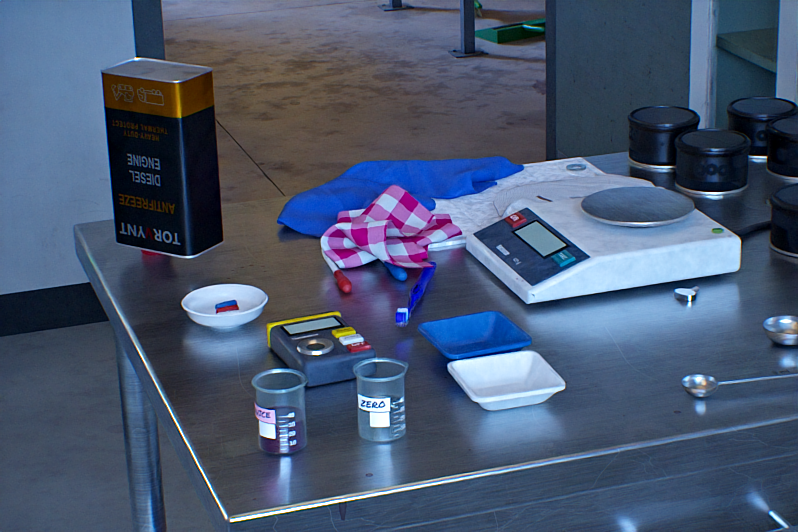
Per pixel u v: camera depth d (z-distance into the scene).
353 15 7.023
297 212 2.092
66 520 3.300
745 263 1.932
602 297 1.853
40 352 4.026
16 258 4.069
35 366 3.955
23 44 3.921
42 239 4.074
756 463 1.613
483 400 1.584
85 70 3.982
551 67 4.472
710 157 2.127
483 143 5.401
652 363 1.696
